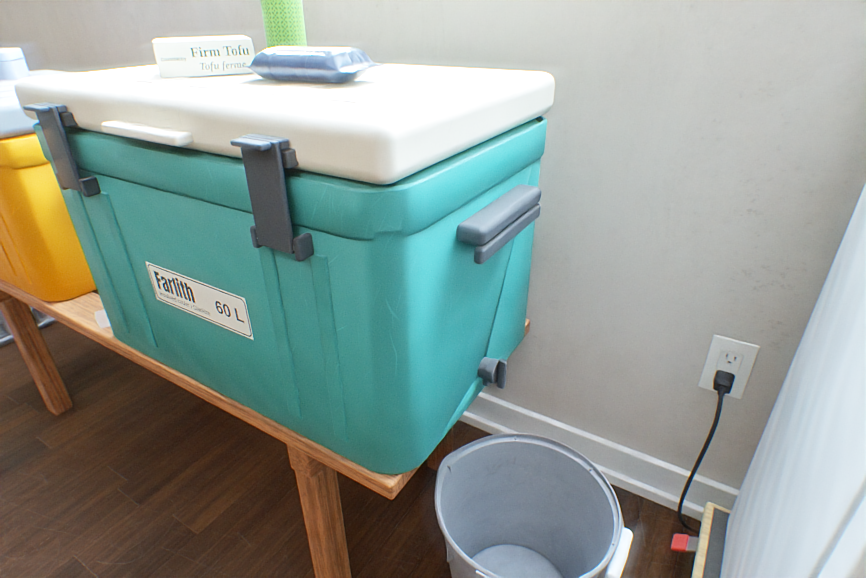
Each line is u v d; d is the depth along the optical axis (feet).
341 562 2.821
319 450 2.182
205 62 2.242
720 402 2.853
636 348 3.266
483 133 1.811
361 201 1.478
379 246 1.558
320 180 1.564
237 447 4.081
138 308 2.549
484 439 2.974
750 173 2.538
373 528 3.434
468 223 1.800
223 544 3.347
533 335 3.650
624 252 3.045
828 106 2.275
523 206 2.013
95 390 4.714
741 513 2.514
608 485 2.679
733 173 2.577
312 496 2.495
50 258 3.163
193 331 2.362
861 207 1.894
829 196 2.409
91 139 2.103
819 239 2.501
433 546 3.315
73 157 2.247
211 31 4.072
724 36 2.366
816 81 2.261
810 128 2.341
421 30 3.136
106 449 4.081
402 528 3.432
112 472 3.878
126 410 4.474
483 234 1.767
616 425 3.596
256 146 1.451
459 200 1.752
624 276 3.107
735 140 2.514
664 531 3.388
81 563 3.245
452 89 1.846
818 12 2.165
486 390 4.123
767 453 2.305
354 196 1.474
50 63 5.532
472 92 1.778
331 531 2.648
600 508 2.717
